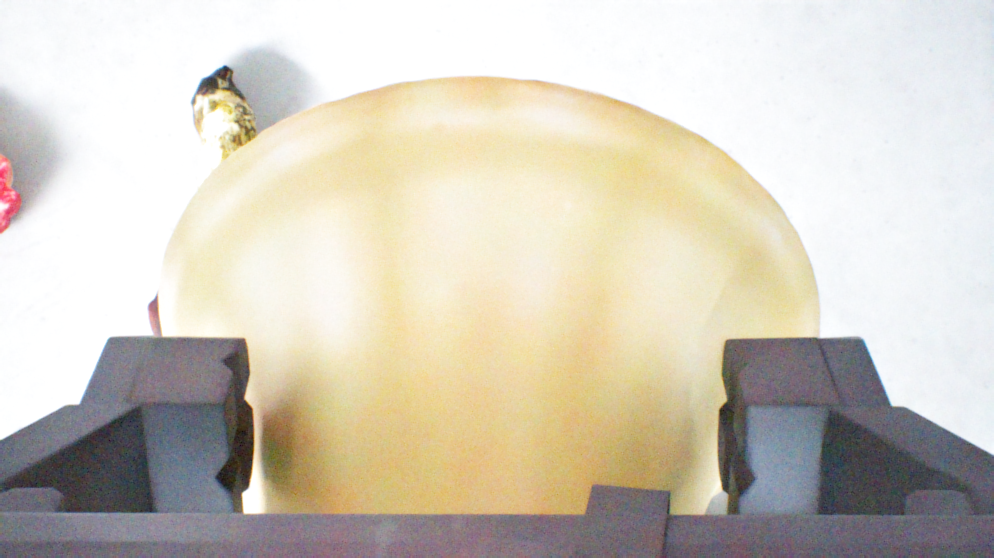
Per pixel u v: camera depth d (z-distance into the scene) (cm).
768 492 17.2
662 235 18.6
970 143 40.9
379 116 18.5
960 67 41.1
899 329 39.8
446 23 38.7
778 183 39.8
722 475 18.5
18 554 13.0
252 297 19.2
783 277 19.6
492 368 17.6
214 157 35.8
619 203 18.4
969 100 41.0
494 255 18.1
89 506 16.4
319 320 18.5
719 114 39.7
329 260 18.6
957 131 40.8
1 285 36.0
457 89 18.4
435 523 13.4
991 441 39.9
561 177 18.3
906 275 40.1
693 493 18.7
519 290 18.0
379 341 18.0
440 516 13.6
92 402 16.8
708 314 19.0
